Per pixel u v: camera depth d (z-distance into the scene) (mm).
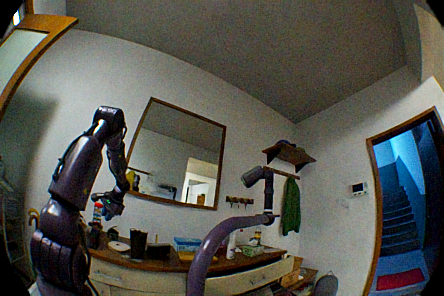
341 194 1206
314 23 763
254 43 1099
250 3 747
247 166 1343
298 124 2121
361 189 989
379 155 3438
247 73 1444
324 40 874
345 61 975
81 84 694
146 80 1051
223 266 559
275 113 1940
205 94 1354
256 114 1681
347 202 1104
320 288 716
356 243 793
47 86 461
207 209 984
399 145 1891
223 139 1271
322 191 1444
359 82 1121
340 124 1454
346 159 1280
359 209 943
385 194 2275
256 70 1389
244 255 750
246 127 1508
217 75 1516
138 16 805
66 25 255
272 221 365
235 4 771
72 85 638
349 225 969
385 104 879
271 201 393
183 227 861
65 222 77
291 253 1291
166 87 1141
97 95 773
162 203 848
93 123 203
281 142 1425
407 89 563
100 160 195
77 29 649
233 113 1472
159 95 1082
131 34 972
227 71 1451
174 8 797
